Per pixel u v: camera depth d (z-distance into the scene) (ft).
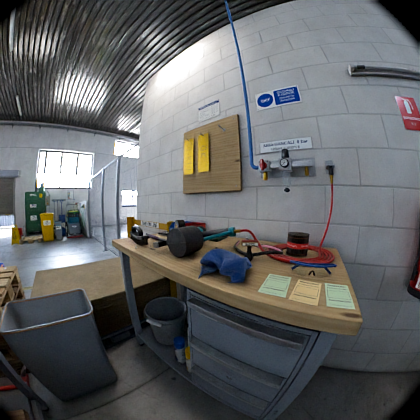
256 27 2.225
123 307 3.158
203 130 3.657
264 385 1.000
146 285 3.705
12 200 12.422
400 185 1.183
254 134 2.896
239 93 2.976
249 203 3.108
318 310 0.748
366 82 1.168
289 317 0.831
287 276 1.325
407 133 0.894
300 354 0.832
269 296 1.031
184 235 1.908
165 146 4.784
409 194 1.066
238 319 1.194
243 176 3.152
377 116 1.249
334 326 0.619
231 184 3.271
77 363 1.343
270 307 0.926
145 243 2.489
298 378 0.780
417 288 0.683
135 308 2.987
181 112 4.245
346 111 1.637
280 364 0.932
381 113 1.174
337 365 1.614
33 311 1.449
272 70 2.359
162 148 4.892
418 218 0.946
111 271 4.181
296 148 2.383
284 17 1.637
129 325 3.234
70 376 1.165
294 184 2.495
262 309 0.964
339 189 1.970
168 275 1.645
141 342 3.023
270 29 2.022
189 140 3.928
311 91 1.970
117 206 8.447
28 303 1.412
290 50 1.947
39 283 2.580
